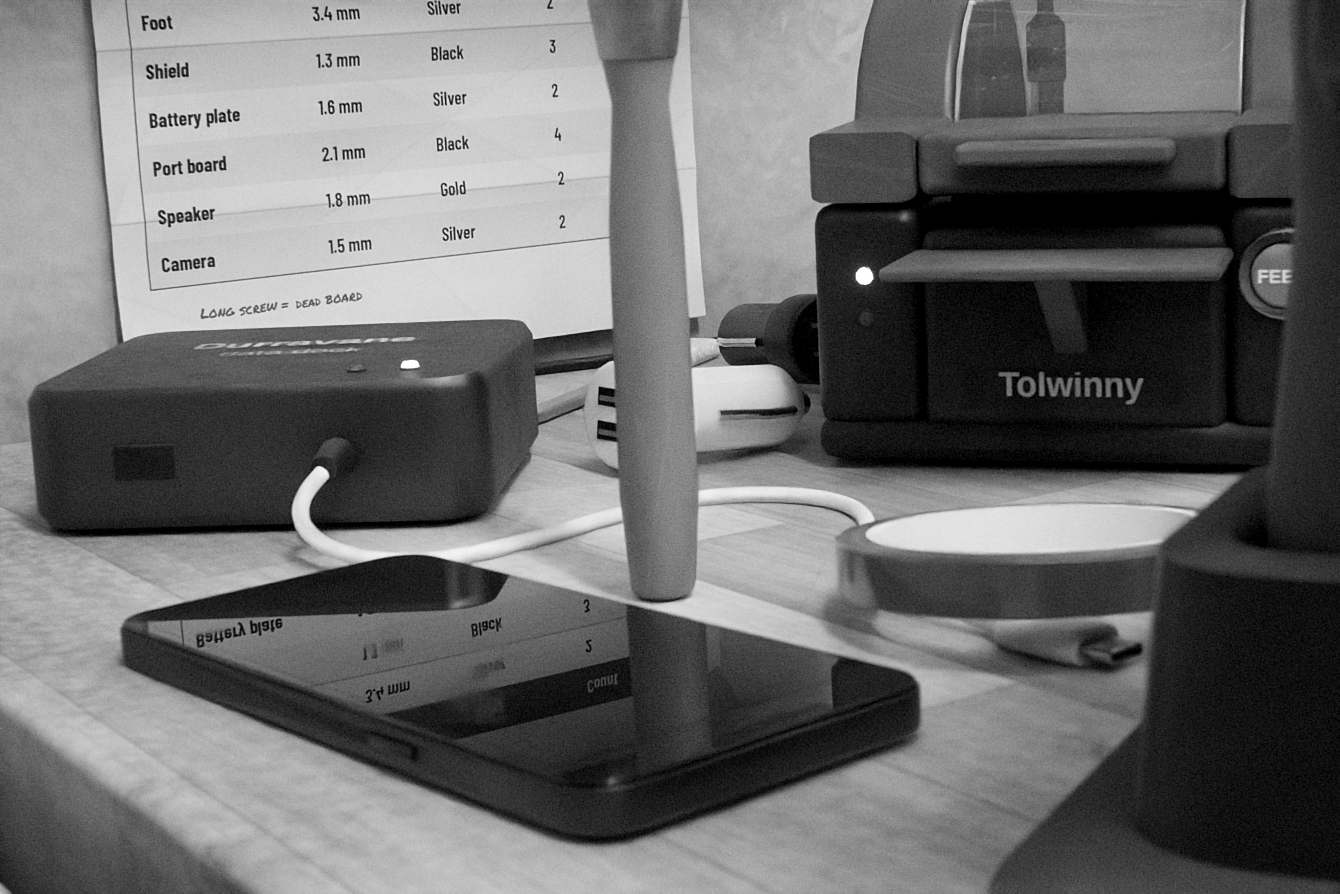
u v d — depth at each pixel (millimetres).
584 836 307
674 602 424
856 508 481
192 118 666
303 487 470
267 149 680
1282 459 249
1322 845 237
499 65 719
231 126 673
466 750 319
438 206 712
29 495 549
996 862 290
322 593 411
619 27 402
